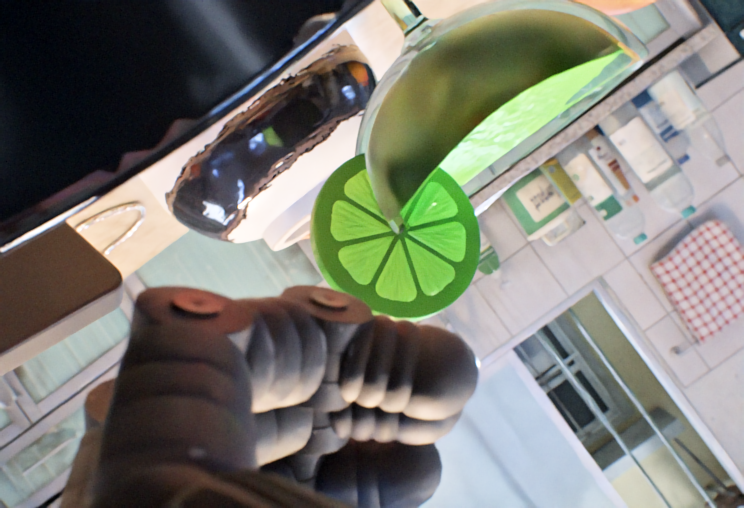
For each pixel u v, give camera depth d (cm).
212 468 6.0
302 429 10.6
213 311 8.3
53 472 209.4
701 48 217.2
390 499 11.8
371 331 9.5
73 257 22.1
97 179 9.7
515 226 258.4
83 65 9.8
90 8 9.8
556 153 220.6
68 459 209.2
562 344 523.6
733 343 253.7
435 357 9.4
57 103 9.7
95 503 5.5
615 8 49.3
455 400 9.5
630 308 255.9
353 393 9.5
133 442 6.0
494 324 258.8
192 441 6.1
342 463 11.8
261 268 206.4
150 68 9.9
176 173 38.2
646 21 199.9
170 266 208.0
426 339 9.5
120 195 44.4
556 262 257.5
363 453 11.9
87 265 22.0
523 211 214.3
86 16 9.8
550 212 212.0
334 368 9.3
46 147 9.6
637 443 490.5
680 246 247.7
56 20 9.7
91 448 8.8
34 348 20.6
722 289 246.4
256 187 37.8
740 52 200.9
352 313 9.5
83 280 21.7
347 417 10.9
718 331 247.3
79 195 9.6
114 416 6.4
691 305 246.9
